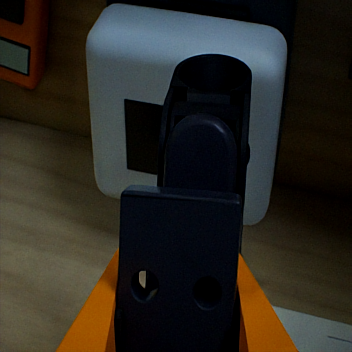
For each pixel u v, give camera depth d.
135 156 0.424
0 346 0.420
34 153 0.557
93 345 0.142
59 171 0.544
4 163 0.546
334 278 0.482
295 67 0.487
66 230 0.498
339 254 0.500
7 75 0.529
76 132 0.579
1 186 0.526
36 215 0.506
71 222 0.504
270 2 0.392
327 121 0.507
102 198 0.525
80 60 0.534
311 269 0.487
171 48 0.378
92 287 0.461
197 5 0.402
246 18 0.398
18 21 0.491
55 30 0.524
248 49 0.372
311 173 0.539
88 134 0.577
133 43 0.382
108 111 0.409
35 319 0.438
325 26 0.462
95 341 0.144
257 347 0.141
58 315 0.442
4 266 0.468
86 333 0.147
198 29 0.386
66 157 0.557
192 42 0.377
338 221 0.525
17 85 0.566
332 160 0.526
